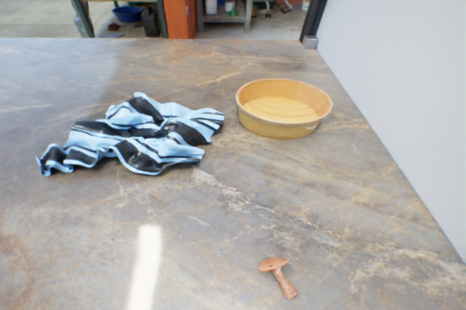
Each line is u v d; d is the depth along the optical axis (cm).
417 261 34.6
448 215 37.2
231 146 50.3
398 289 32.0
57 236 36.1
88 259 33.9
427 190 40.9
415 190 43.4
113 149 41.6
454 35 35.9
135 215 38.9
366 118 57.5
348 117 58.0
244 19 302.2
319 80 70.0
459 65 35.3
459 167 35.5
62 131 52.5
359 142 52.0
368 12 56.2
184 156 46.4
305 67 75.5
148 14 213.2
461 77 35.0
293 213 39.7
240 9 318.1
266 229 37.7
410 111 44.4
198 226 37.8
